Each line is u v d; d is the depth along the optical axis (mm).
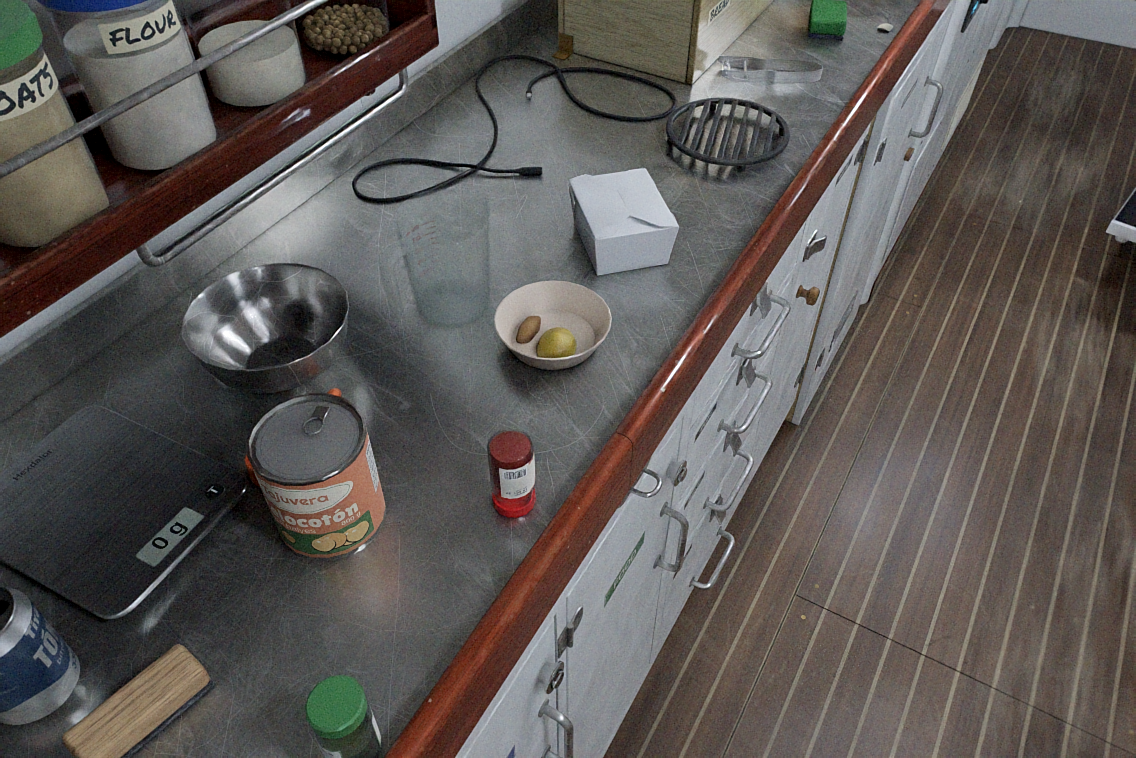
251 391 914
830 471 2055
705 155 1251
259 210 1133
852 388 2239
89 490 845
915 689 1695
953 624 1789
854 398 2215
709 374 1153
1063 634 1776
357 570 804
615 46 1452
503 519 843
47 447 881
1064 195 2821
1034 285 2517
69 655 715
